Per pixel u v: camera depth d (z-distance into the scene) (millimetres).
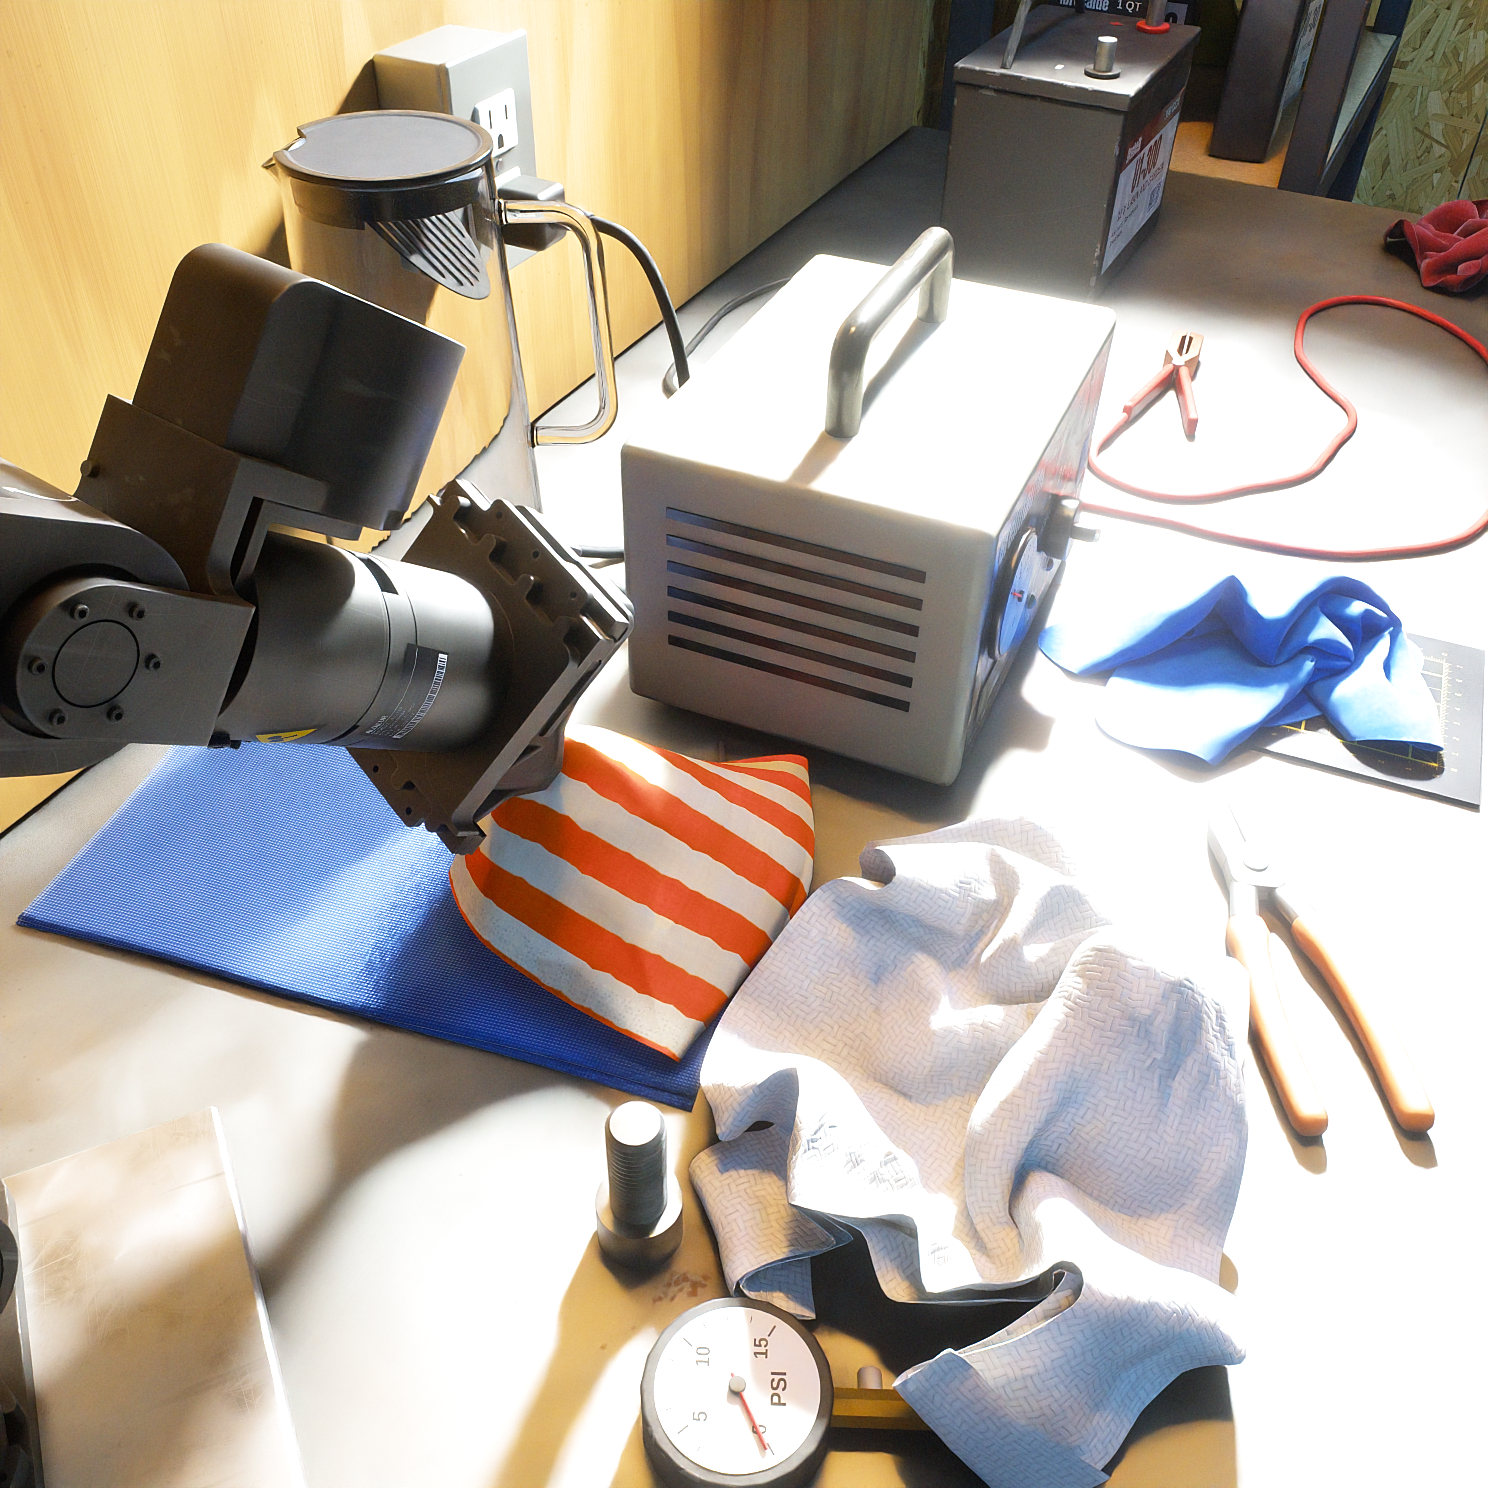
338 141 550
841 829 650
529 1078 544
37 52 530
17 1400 421
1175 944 601
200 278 333
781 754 688
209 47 600
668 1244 482
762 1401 430
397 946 588
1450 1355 468
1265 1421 450
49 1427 427
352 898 609
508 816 548
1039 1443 393
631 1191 462
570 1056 547
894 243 1175
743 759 656
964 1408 404
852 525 588
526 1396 452
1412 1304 481
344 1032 558
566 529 836
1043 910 531
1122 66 1026
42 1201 484
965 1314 475
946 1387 405
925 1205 500
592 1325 470
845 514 587
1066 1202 452
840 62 1187
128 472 340
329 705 376
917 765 655
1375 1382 461
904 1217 450
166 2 574
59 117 547
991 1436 402
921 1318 474
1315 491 886
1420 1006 578
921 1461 439
